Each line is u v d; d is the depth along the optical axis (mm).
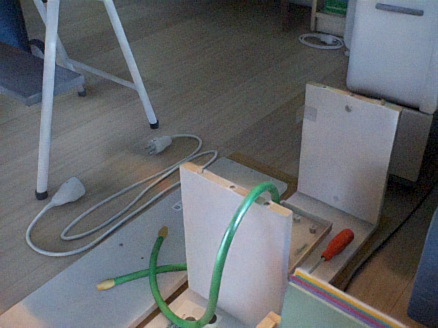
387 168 942
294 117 1443
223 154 1286
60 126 1419
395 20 950
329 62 1772
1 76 1136
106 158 1278
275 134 1365
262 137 1353
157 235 1005
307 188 1098
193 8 2319
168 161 1263
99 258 954
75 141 1350
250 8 2307
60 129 1405
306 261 939
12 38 1521
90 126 1416
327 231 988
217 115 1460
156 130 1392
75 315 843
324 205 1077
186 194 767
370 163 962
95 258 954
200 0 2424
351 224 1024
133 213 1085
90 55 1858
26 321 834
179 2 2402
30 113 1486
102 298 873
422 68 961
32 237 1035
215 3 2380
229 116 1453
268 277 725
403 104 1027
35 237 1035
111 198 1134
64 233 1036
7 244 1019
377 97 1054
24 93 1061
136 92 1594
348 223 1027
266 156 1275
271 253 696
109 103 1533
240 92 1583
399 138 1059
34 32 2077
